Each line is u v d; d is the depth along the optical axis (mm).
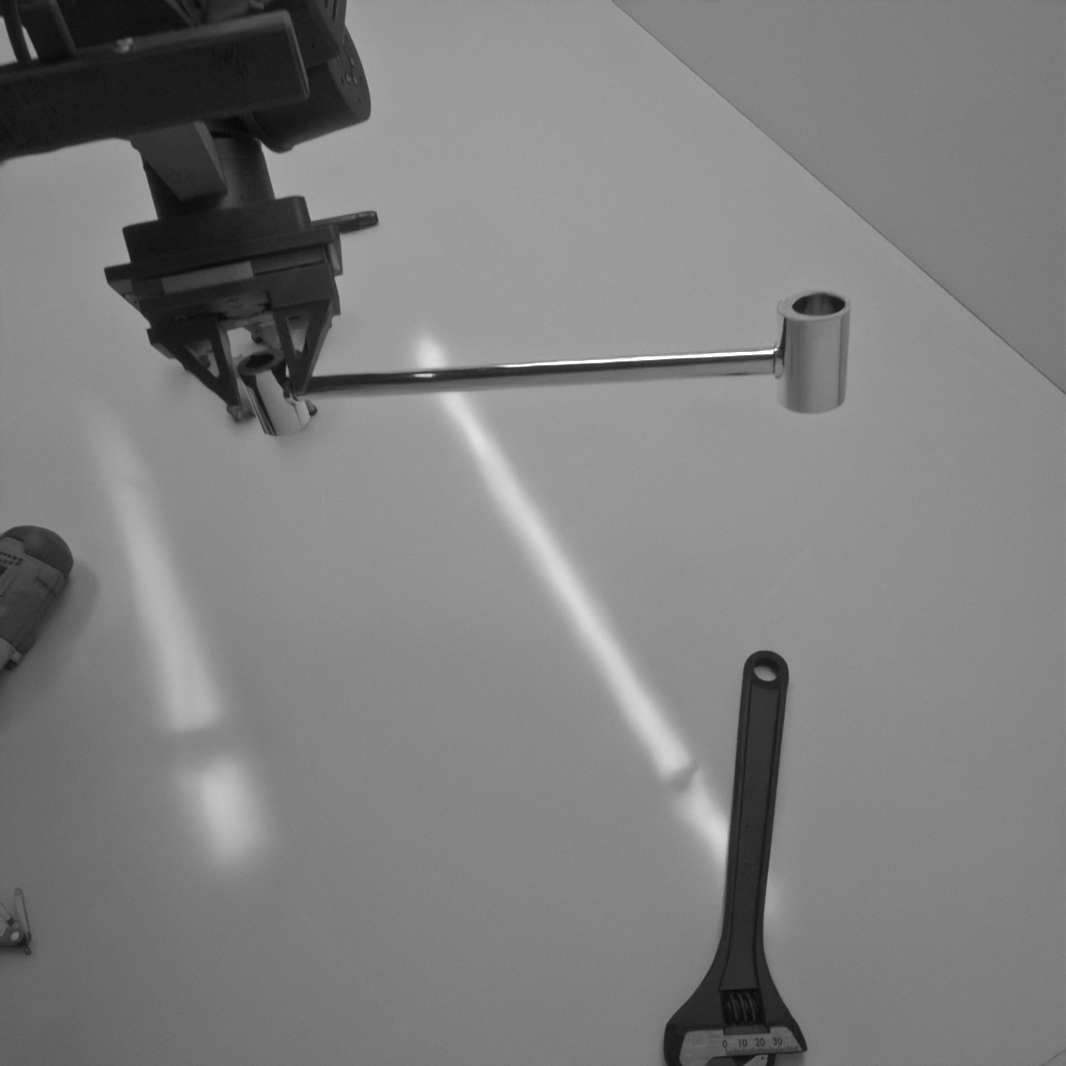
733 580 707
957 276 853
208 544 756
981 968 546
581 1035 538
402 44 1192
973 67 741
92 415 847
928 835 591
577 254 935
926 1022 532
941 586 694
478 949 568
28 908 598
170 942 581
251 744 654
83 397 861
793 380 404
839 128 917
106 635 712
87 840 621
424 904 585
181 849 614
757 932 551
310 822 620
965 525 723
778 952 557
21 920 592
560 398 825
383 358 867
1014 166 744
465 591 716
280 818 622
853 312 865
